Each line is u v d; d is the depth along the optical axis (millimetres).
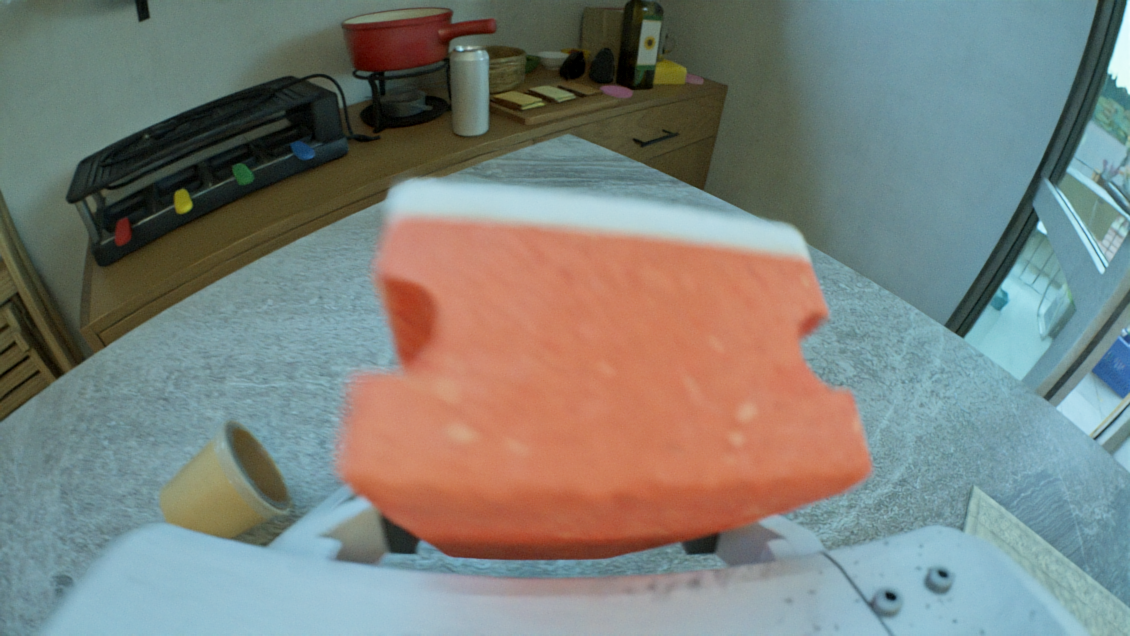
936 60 850
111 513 203
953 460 282
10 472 192
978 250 993
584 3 1236
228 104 619
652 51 1009
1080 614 161
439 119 837
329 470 259
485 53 680
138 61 529
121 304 416
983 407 322
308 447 269
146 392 278
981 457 282
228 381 298
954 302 1113
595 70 1063
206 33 603
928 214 1074
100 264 452
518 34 1150
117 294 428
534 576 226
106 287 436
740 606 67
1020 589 51
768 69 1230
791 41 1128
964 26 742
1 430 213
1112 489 238
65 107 454
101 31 439
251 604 60
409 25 655
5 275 425
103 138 547
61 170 501
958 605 56
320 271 399
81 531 186
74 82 446
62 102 444
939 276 1122
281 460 259
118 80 516
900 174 1089
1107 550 194
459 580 75
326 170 665
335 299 372
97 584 51
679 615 67
